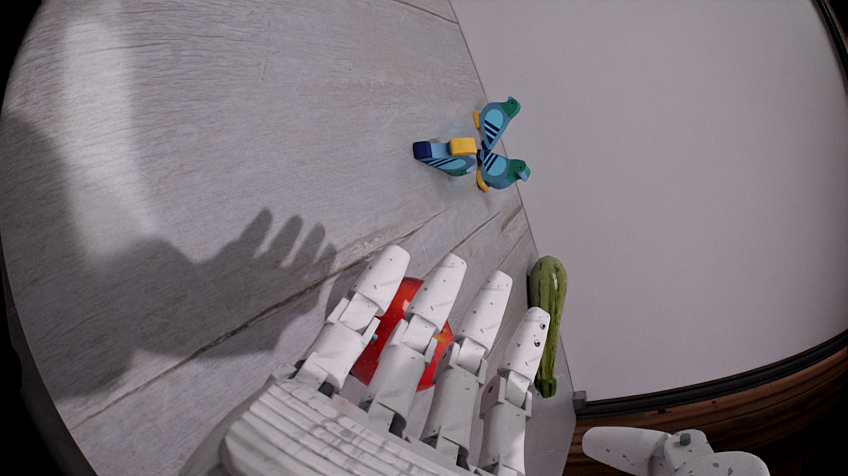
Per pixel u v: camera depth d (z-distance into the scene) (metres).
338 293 0.274
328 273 0.270
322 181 0.287
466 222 0.486
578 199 0.666
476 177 0.550
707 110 0.525
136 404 0.132
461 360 0.127
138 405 0.133
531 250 0.695
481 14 0.653
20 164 0.097
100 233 0.139
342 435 0.053
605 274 0.675
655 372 0.668
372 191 0.338
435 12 0.589
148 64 0.173
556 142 0.658
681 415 1.195
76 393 0.104
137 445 0.123
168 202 0.177
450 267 0.142
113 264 0.142
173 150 0.184
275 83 0.264
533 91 0.653
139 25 0.166
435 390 0.117
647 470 0.078
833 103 0.383
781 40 0.416
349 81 0.345
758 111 0.480
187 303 0.174
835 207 0.426
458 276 0.141
